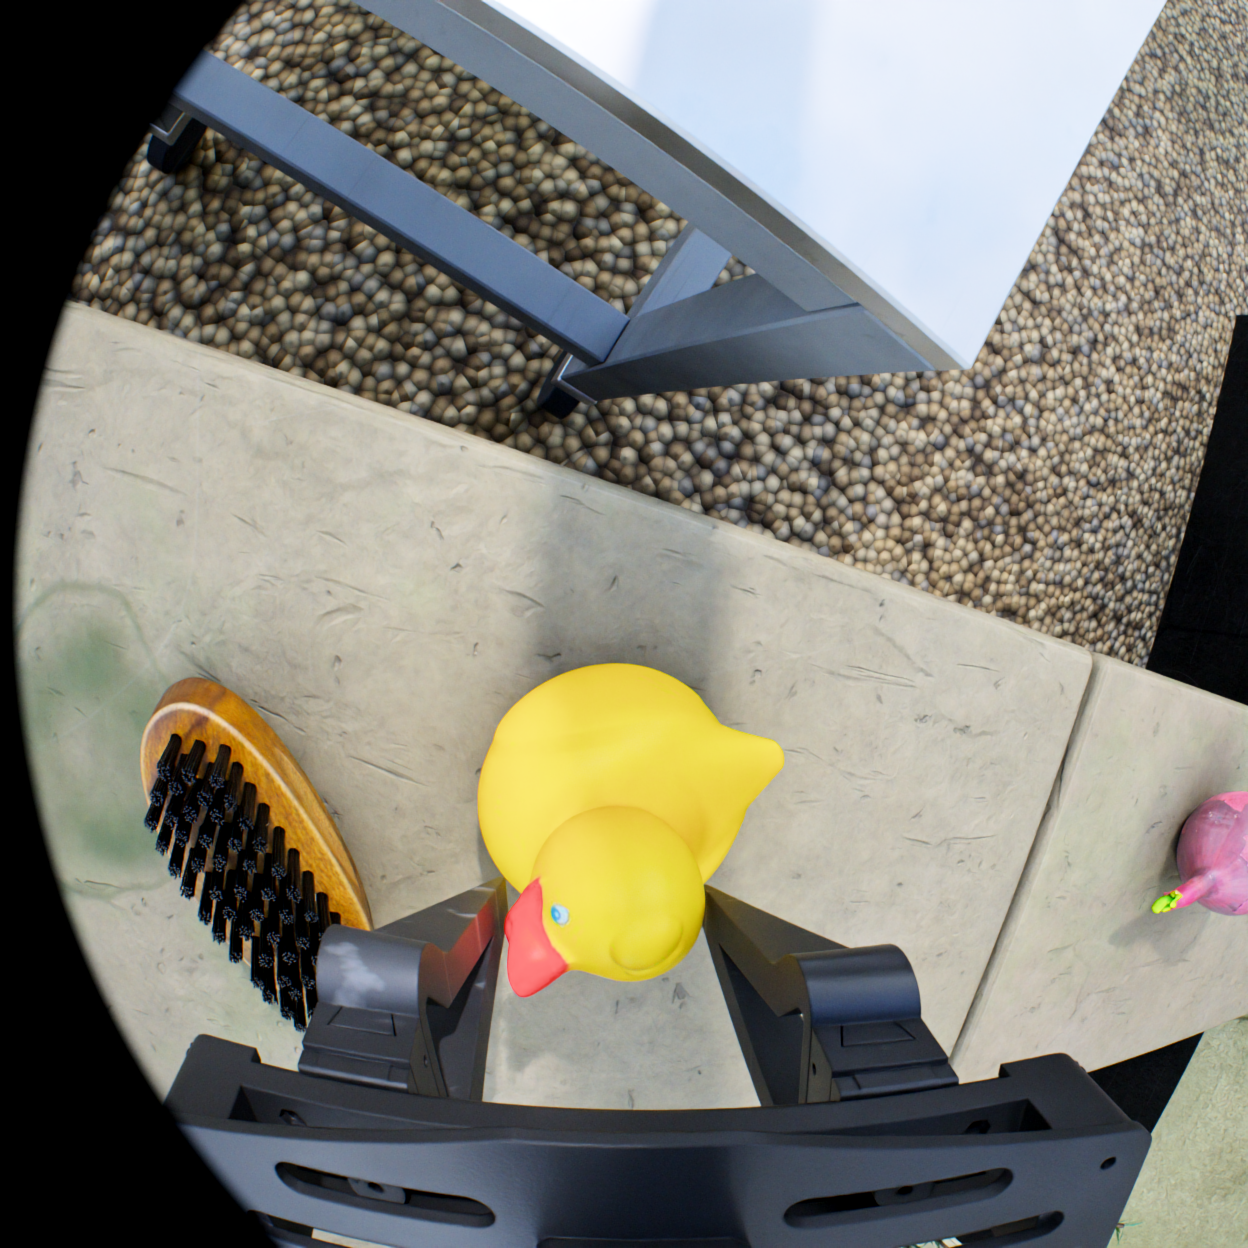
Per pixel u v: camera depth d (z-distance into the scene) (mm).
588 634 226
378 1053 86
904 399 836
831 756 287
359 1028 89
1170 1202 878
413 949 104
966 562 929
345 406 170
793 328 278
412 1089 85
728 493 737
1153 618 1172
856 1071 112
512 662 212
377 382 521
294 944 143
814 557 272
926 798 319
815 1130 97
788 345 296
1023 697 342
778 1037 155
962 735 325
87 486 119
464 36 155
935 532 894
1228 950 543
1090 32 254
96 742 128
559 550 216
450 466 192
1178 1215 860
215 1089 62
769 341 301
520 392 600
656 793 190
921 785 316
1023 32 235
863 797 300
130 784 136
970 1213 91
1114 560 1091
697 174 196
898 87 212
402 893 198
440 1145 65
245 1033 160
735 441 731
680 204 221
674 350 362
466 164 520
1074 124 257
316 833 156
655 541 234
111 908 129
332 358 491
